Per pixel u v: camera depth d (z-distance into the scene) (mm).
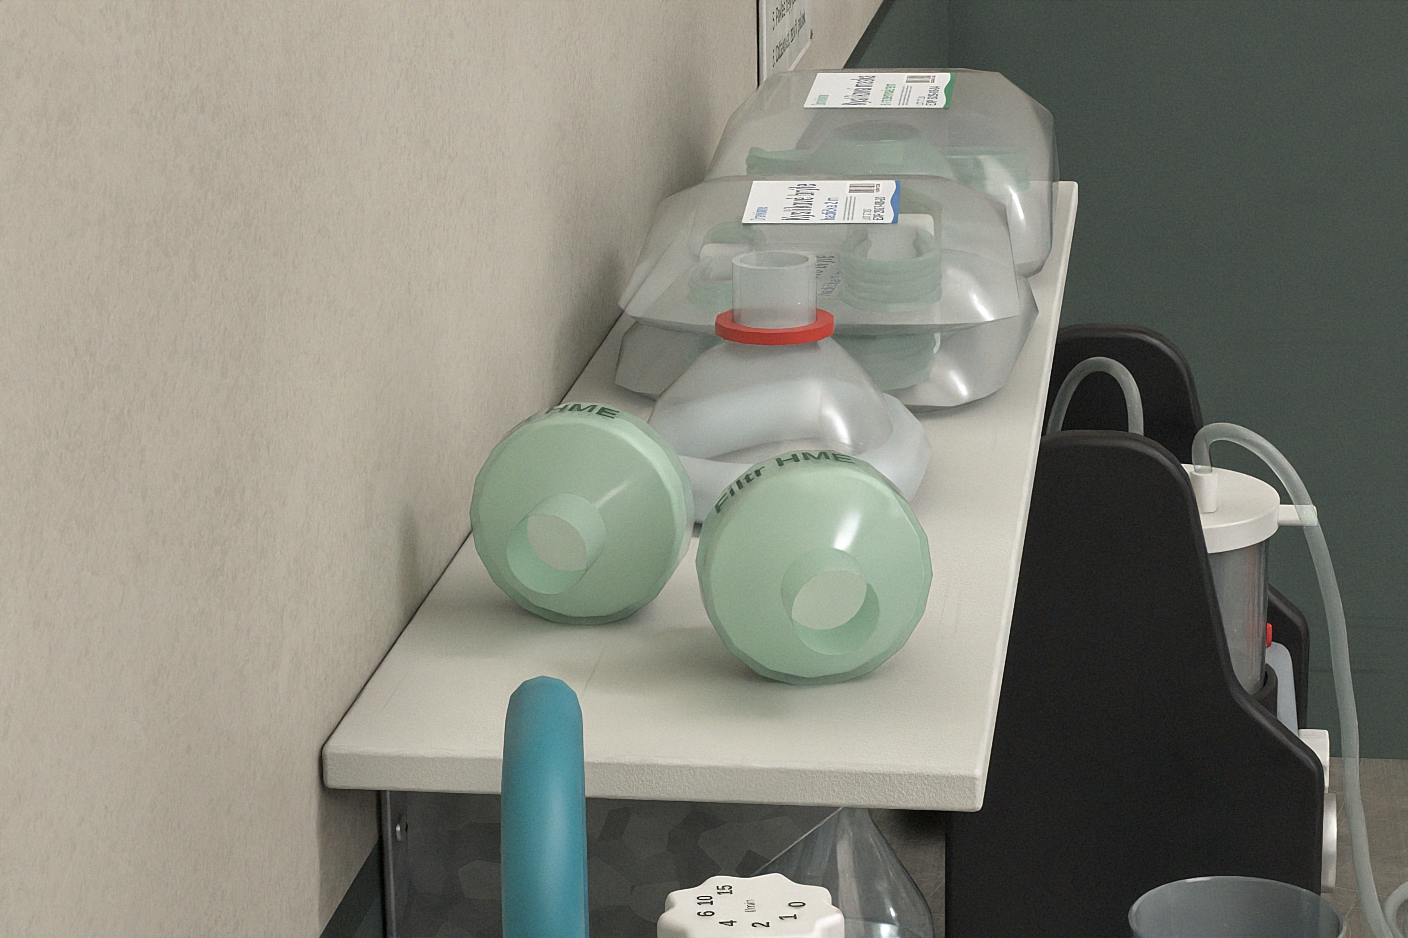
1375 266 3129
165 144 711
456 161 999
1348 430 3177
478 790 846
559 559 937
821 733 851
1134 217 3148
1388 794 1967
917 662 902
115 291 680
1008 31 3115
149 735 709
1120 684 1657
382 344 910
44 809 643
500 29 1059
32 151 628
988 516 1029
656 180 1385
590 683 890
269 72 791
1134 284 3166
